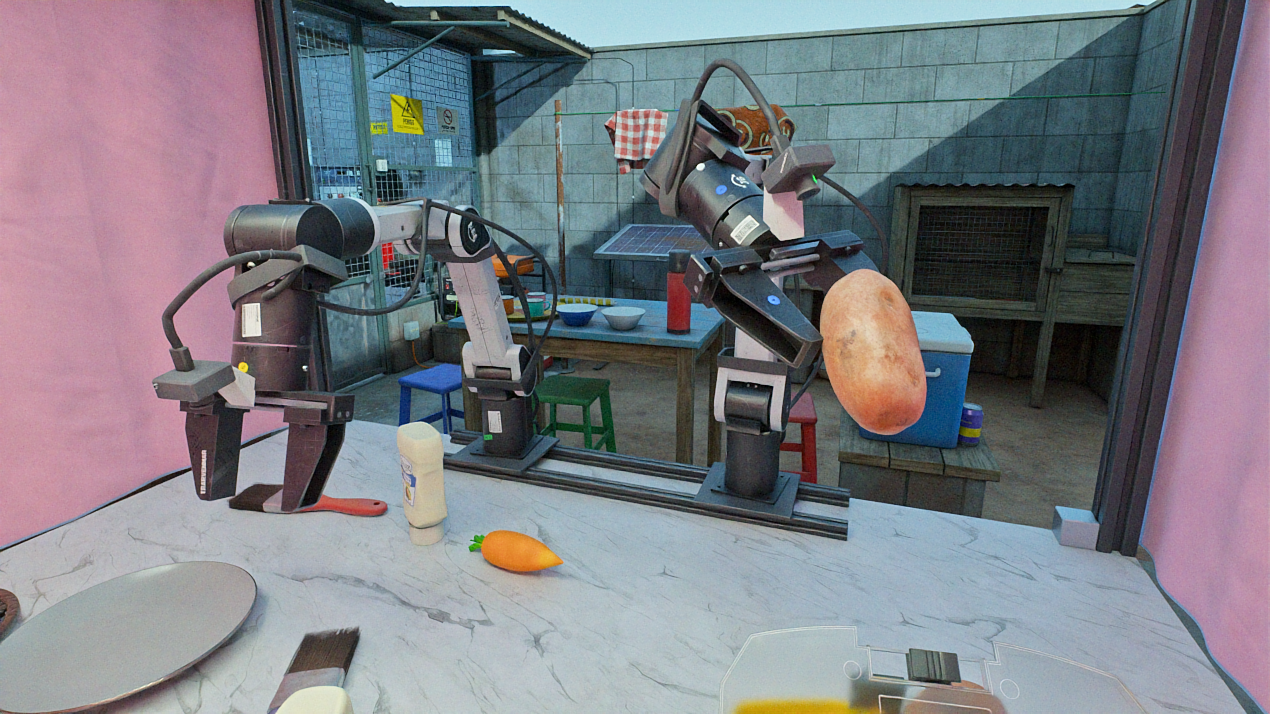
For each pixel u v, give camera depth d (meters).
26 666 0.571
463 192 4.912
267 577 0.721
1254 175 0.603
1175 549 0.684
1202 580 0.642
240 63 1.024
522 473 0.942
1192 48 0.643
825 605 0.674
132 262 0.902
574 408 3.447
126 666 0.578
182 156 0.949
